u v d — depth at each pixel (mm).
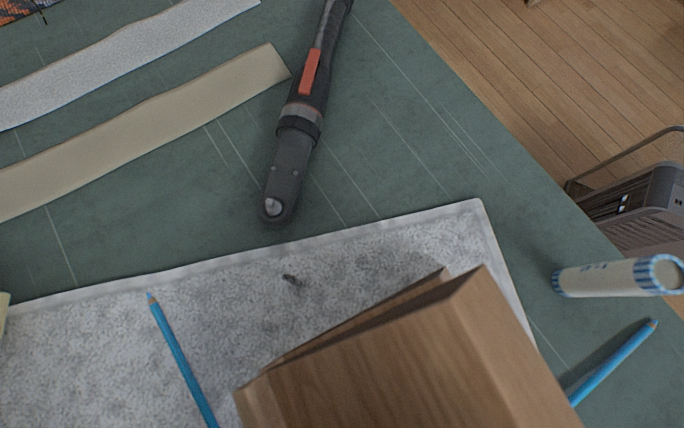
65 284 240
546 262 249
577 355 230
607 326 236
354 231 250
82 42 307
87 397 214
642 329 232
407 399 123
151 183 265
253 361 222
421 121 286
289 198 234
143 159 271
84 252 247
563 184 1245
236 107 287
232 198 262
